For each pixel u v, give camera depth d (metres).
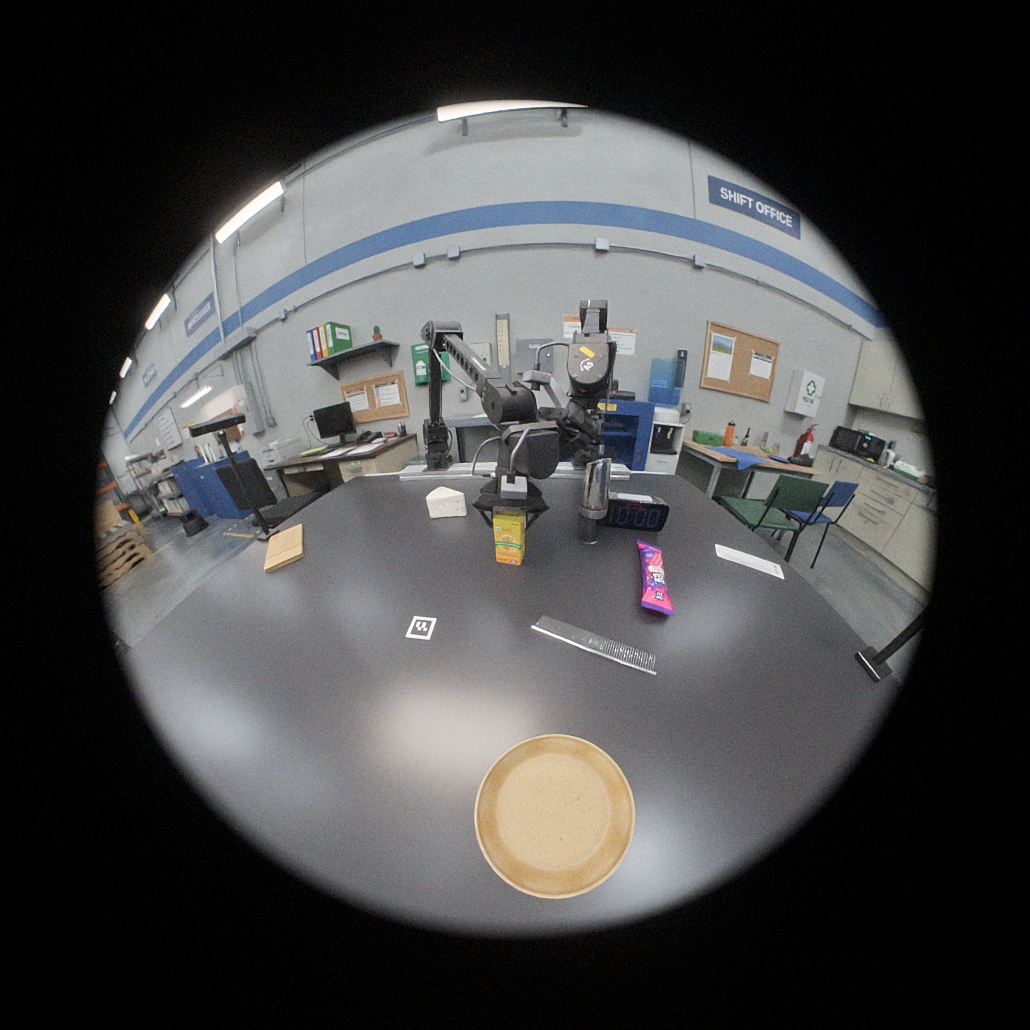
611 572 0.438
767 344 1.302
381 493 0.842
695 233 0.966
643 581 0.384
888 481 0.886
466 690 0.258
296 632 0.308
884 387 0.830
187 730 0.119
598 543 0.523
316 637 0.306
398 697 0.243
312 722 0.195
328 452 1.735
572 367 0.301
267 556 0.474
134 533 1.279
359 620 0.346
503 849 0.109
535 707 0.238
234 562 0.463
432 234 1.190
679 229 0.980
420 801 0.145
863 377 1.028
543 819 0.133
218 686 0.191
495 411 0.352
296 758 0.153
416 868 0.090
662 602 0.337
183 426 2.129
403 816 0.130
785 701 0.174
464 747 0.198
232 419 0.418
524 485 0.322
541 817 0.135
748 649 0.255
